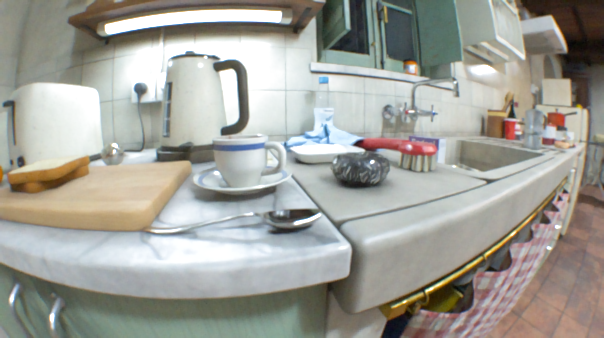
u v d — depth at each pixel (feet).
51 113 0.798
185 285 0.337
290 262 0.389
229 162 0.699
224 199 0.682
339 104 2.469
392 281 0.484
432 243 0.503
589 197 4.327
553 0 2.451
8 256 0.172
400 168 1.070
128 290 0.304
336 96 2.444
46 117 0.757
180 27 1.854
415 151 0.987
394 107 2.520
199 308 0.471
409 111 2.342
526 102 4.050
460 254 0.572
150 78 1.738
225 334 0.507
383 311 0.598
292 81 2.280
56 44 1.359
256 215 0.478
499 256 1.015
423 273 0.521
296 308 0.554
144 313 0.426
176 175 0.757
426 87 2.800
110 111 1.770
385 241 0.455
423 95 2.803
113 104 1.770
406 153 1.044
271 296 0.523
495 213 0.610
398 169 1.050
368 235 0.463
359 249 0.443
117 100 1.778
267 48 2.146
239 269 0.363
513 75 3.641
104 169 0.802
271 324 0.543
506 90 3.567
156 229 0.440
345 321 0.672
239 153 0.693
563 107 3.147
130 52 1.731
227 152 0.692
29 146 0.644
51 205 0.351
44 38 1.246
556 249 2.802
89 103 1.204
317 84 2.360
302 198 0.699
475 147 2.361
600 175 4.799
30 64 1.222
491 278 0.733
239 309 0.504
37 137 0.694
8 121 0.546
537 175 0.785
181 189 0.763
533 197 0.785
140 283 0.310
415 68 2.714
